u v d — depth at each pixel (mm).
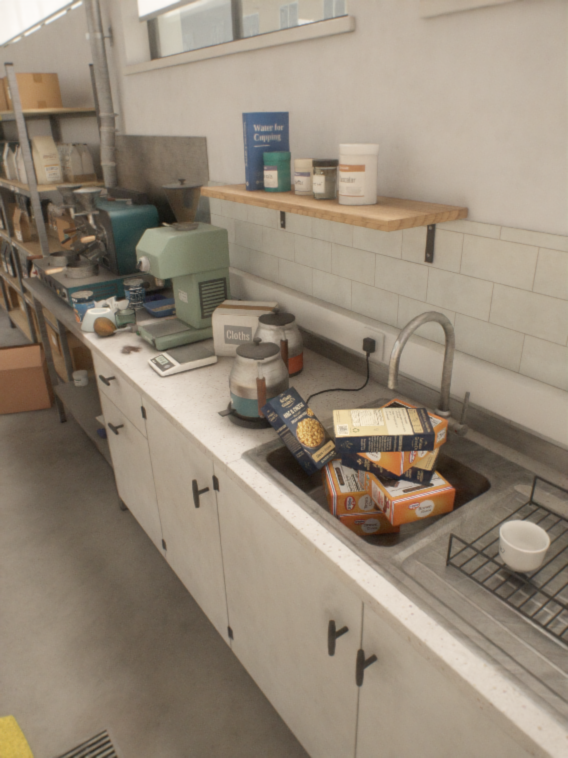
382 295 1632
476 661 853
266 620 1479
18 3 4101
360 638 1099
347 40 1491
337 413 1248
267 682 1603
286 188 1664
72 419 3433
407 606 954
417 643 903
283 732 1653
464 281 1380
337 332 1777
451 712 915
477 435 1451
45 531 2498
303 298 1897
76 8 2995
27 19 4019
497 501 1210
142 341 2121
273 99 1818
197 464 1591
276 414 1382
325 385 1740
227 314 1898
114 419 2244
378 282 1632
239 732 1656
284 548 1270
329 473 1402
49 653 1919
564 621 917
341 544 1097
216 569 1703
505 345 1332
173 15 2695
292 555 1246
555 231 1166
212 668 1855
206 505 1621
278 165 1628
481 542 1092
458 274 1389
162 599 2129
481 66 1200
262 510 1312
